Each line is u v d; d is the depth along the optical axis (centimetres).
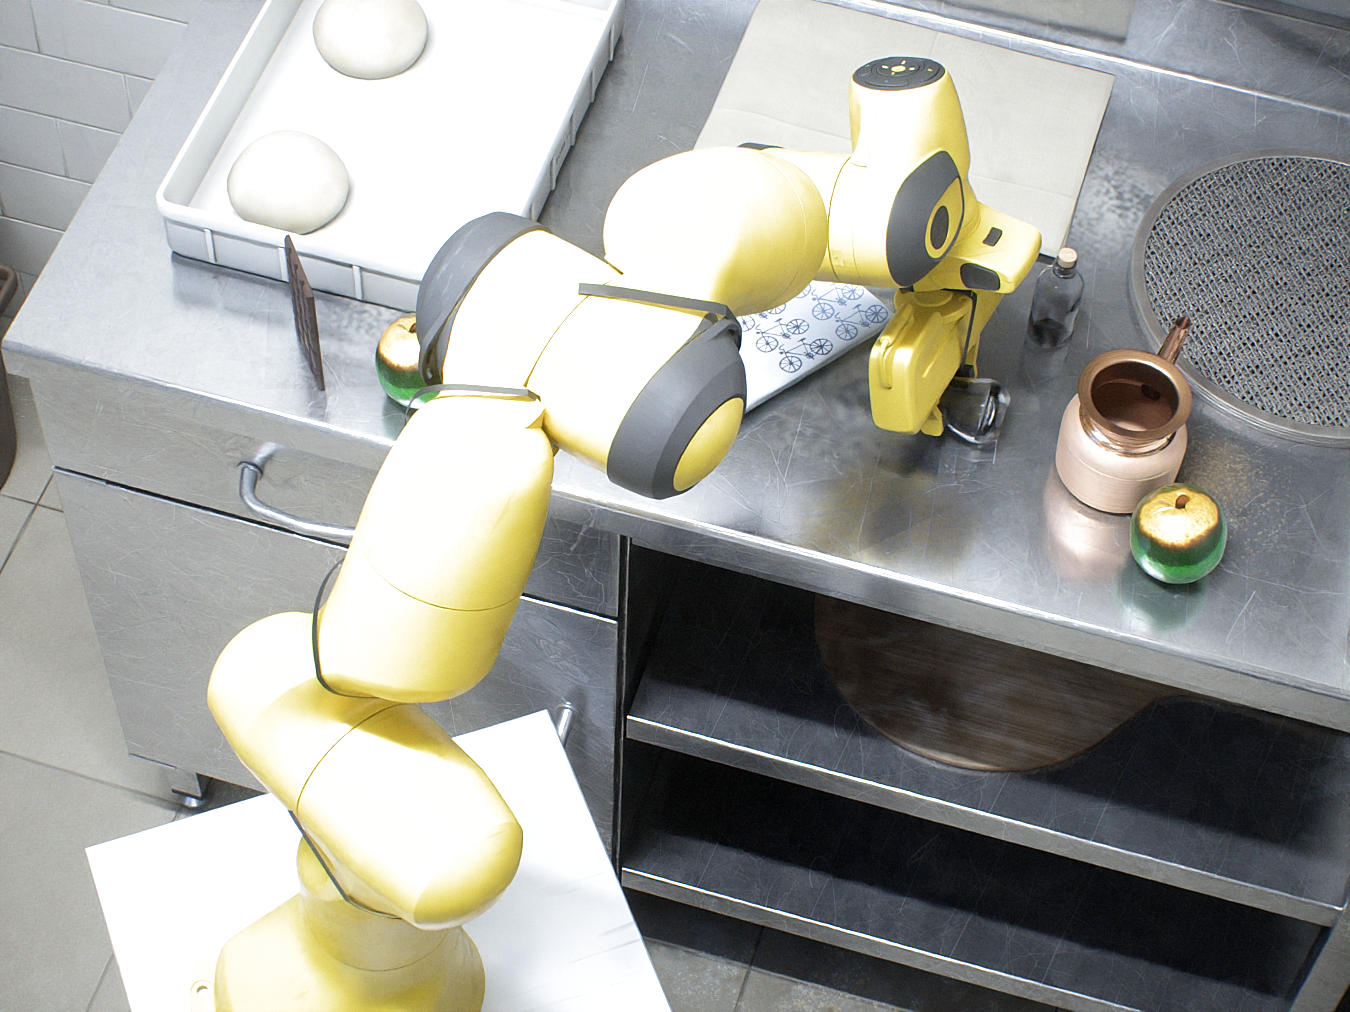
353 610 159.8
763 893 265.0
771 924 265.9
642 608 237.7
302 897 182.9
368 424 213.3
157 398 216.5
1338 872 234.3
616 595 223.7
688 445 154.4
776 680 244.7
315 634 163.8
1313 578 207.0
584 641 231.0
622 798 257.3
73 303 220.0
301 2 239.6
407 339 209.0
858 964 282.6
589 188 229.2
